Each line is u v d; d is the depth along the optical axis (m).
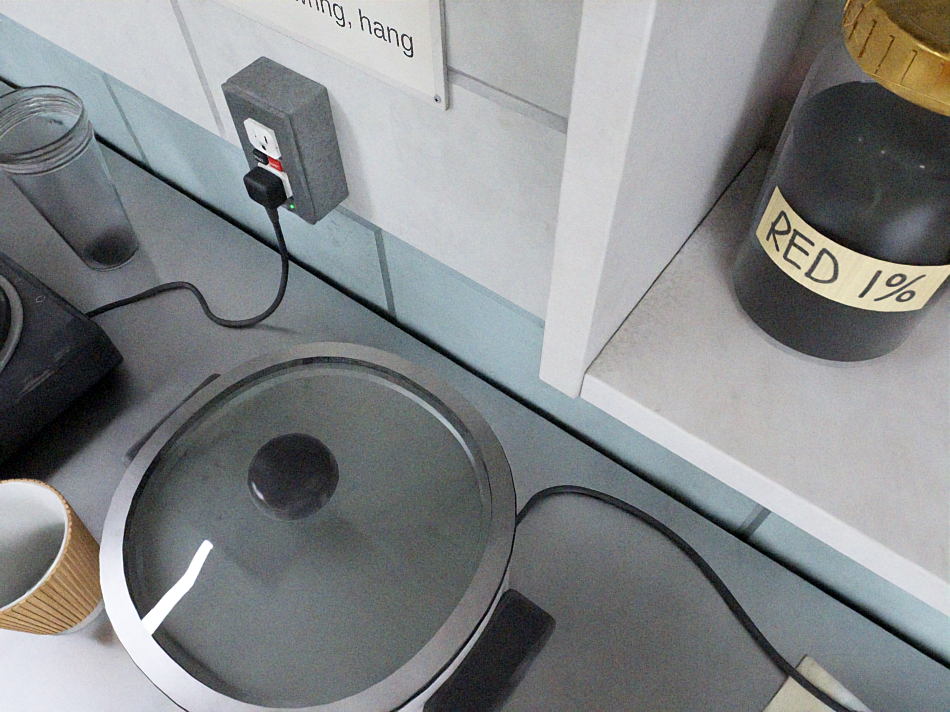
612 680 0.559
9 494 0.547
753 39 0.249
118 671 0.568
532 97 0.439
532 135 0.462
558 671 0.563
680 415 0.279
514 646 0.375
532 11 0.396
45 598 0.507
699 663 0.565
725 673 0.561
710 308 0.308
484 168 0.514
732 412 0.280
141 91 0.778
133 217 0.844
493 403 0.698
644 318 0.306
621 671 0.563
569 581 0.602
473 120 0.486
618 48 0.175
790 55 0.316
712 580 0.597
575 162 0.210
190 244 0.819
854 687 0.554
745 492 0.278
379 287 0.752
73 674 0.567
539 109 0.448
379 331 0.748
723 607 0.589
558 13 0.387
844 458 0.268
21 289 0.692
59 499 0.530
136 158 0.927
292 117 0.547
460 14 0.429
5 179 0.883
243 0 0.541
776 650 0.570
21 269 0.709
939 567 0.245
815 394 0.284
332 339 0.743
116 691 0.560
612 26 0.172
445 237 0.608
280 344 0.740
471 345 0.715
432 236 0.619
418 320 0.749
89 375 0.684
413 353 0.732
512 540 0.376
